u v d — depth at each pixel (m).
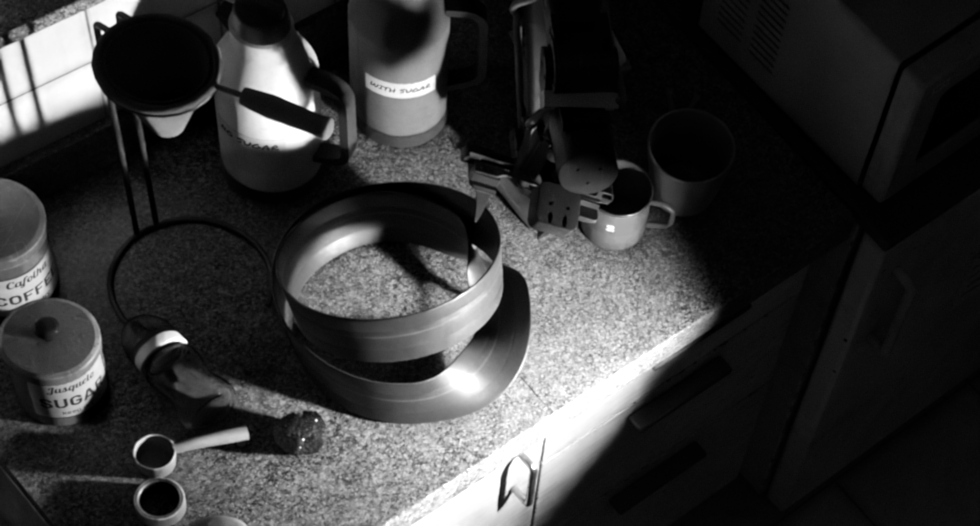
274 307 2.311
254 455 2.224
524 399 2.328
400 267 2.370
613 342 2.388
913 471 3.415
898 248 2.624
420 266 2.377
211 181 2.366
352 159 2.422
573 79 2.053
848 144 2.549
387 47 2.280
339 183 2.403
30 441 2.176
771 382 3.035
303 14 2.406
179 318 2.279
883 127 2.472
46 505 2.148
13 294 2.180
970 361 3.387
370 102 2.375
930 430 3.459
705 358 2.667
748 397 2.934
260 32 2.144
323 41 2.453
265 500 2.203
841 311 2.761
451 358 2.331
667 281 2.442
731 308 2.476
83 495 2.162
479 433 2.296
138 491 2.156
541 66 2.079
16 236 2.137
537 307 2.386
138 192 2.339
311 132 1.958
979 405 3.504
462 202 2.337
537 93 2.294
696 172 2.515
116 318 2.262
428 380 2.237
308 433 2.215
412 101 2.368
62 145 2.266
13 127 2.200
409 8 2.257
